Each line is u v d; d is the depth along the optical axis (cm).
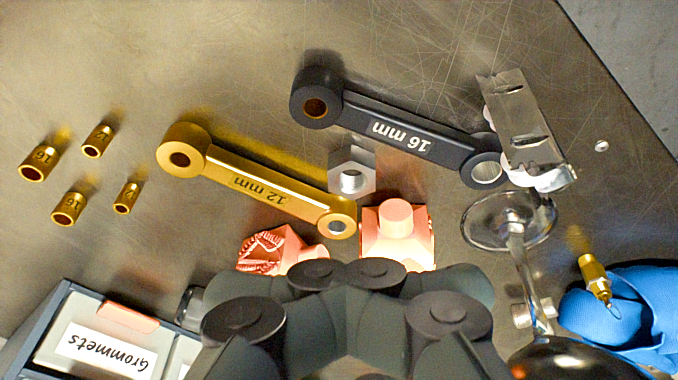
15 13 23.1
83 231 34.8
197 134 27.0
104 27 23.4
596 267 33.6
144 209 32.9
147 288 39.9
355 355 9.8
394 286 10.3
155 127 27.7
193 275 38.3
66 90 26.1
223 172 27.8
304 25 23.0
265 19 22.9
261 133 27.8
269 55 24.2
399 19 22.7
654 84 116.1
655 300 32.3
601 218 32.0
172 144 26.0
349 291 10.0
